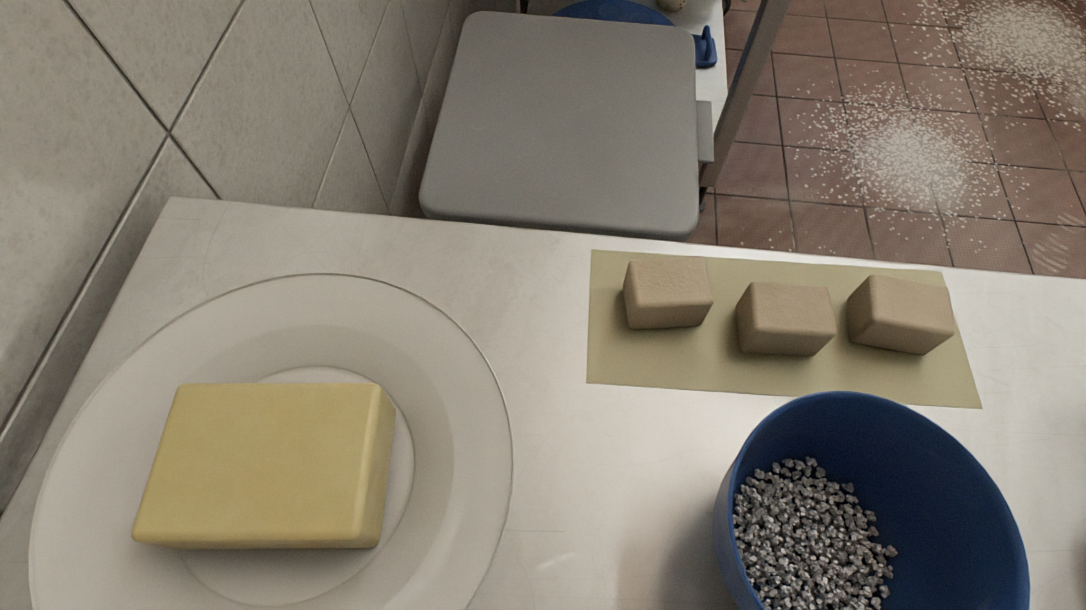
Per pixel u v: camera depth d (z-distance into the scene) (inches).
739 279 13.77
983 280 13.95
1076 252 58.07
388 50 31.38
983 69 70.70
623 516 11.19
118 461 10.90
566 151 30.28
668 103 32.12
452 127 30.89
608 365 12.64
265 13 19.45
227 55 17.65
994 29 74.29
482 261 13.87
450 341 12.06
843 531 10.51
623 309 13.31
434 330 12.19
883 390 12.52
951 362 12.87
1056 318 13.50
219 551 10.54
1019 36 73.75
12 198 11.41
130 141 14.21
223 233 14.07
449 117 31.23
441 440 11.34
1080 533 11.25
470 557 10.13
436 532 10.47
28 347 12.05
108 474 10.76
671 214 28.50
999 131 65.76
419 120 38.42
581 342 12.92
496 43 34.14
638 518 11.18
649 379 12.51
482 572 9.96
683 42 34.57
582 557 10.83
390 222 14.34
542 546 10.90
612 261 13.92
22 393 12.11
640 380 12.50
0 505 11.80
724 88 54.39
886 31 73.63
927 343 12.36
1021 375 12.80
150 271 13.52
